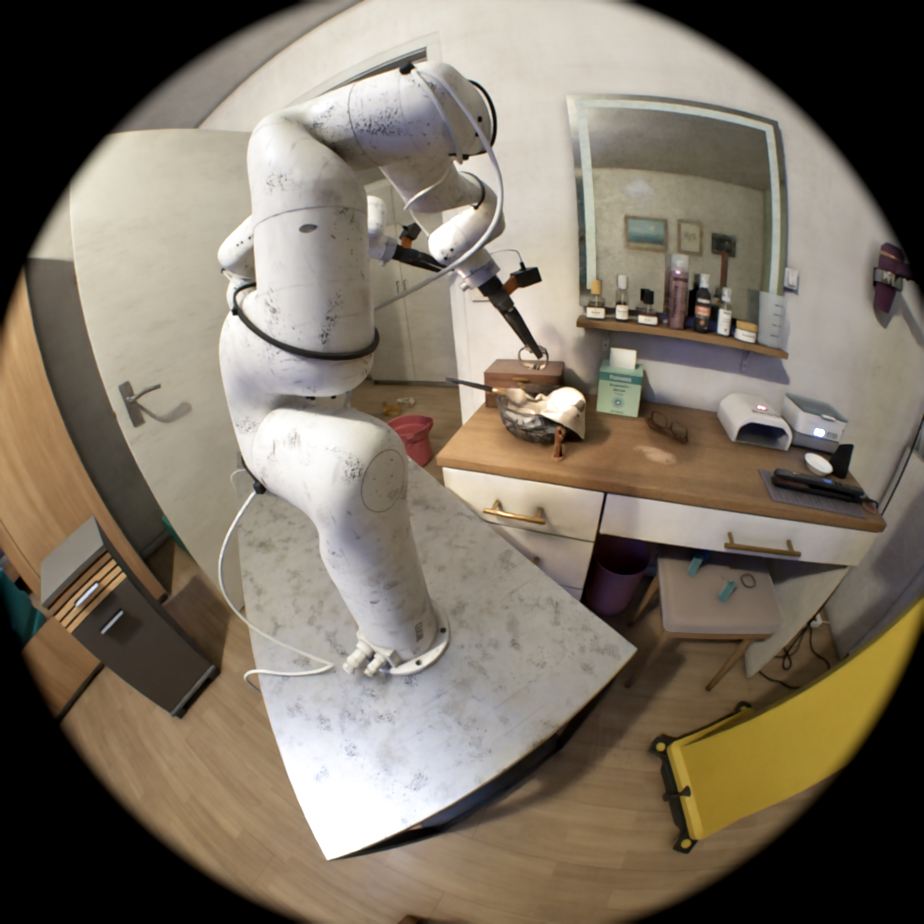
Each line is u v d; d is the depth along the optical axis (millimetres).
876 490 620
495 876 425
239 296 641
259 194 142
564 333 928
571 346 941
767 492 512
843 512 407
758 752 324
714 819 332
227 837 411
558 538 732
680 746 566
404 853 490
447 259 500
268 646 386
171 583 1329
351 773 249
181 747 637
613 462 661
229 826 448
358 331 205
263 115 755
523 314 945
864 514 381
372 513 243
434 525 594
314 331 185
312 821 193
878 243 304
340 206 160
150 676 663
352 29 473
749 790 293
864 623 555
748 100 308
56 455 668
